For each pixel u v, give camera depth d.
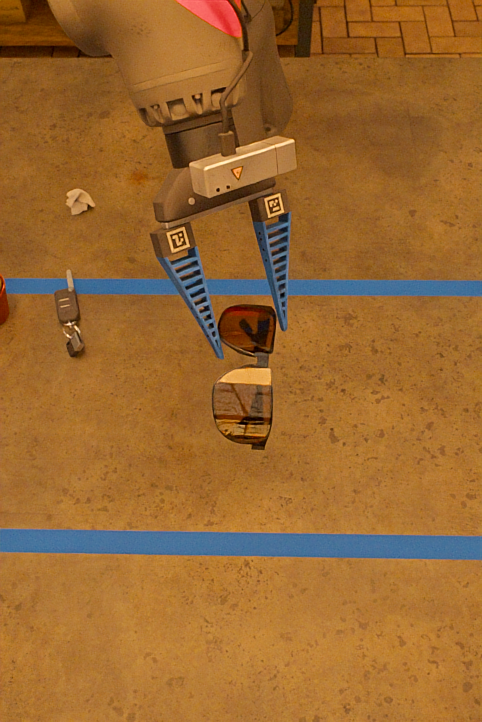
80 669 0.834
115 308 1.108
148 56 0.598
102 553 0.905
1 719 0.807
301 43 2.708
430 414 1.004
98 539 0.915
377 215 1.204
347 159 1.276
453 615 0.860
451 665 0.831
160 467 0.967
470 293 1.115
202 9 0.584
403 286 1.124
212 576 0.889
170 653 0.842
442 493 0.942
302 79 1.395
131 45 0.600
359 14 3.049
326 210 1.211
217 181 0.601
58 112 1.353
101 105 1.362
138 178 1.257
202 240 1.179
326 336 1.076
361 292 1.118
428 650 0.840
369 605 0.868
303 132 1.315
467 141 1.297
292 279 1.134
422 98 1.361
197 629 0.855
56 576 0.891
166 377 1.041
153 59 0.598
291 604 0.869
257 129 1.275
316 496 0.942
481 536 0.911
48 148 1.301
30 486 0.955
